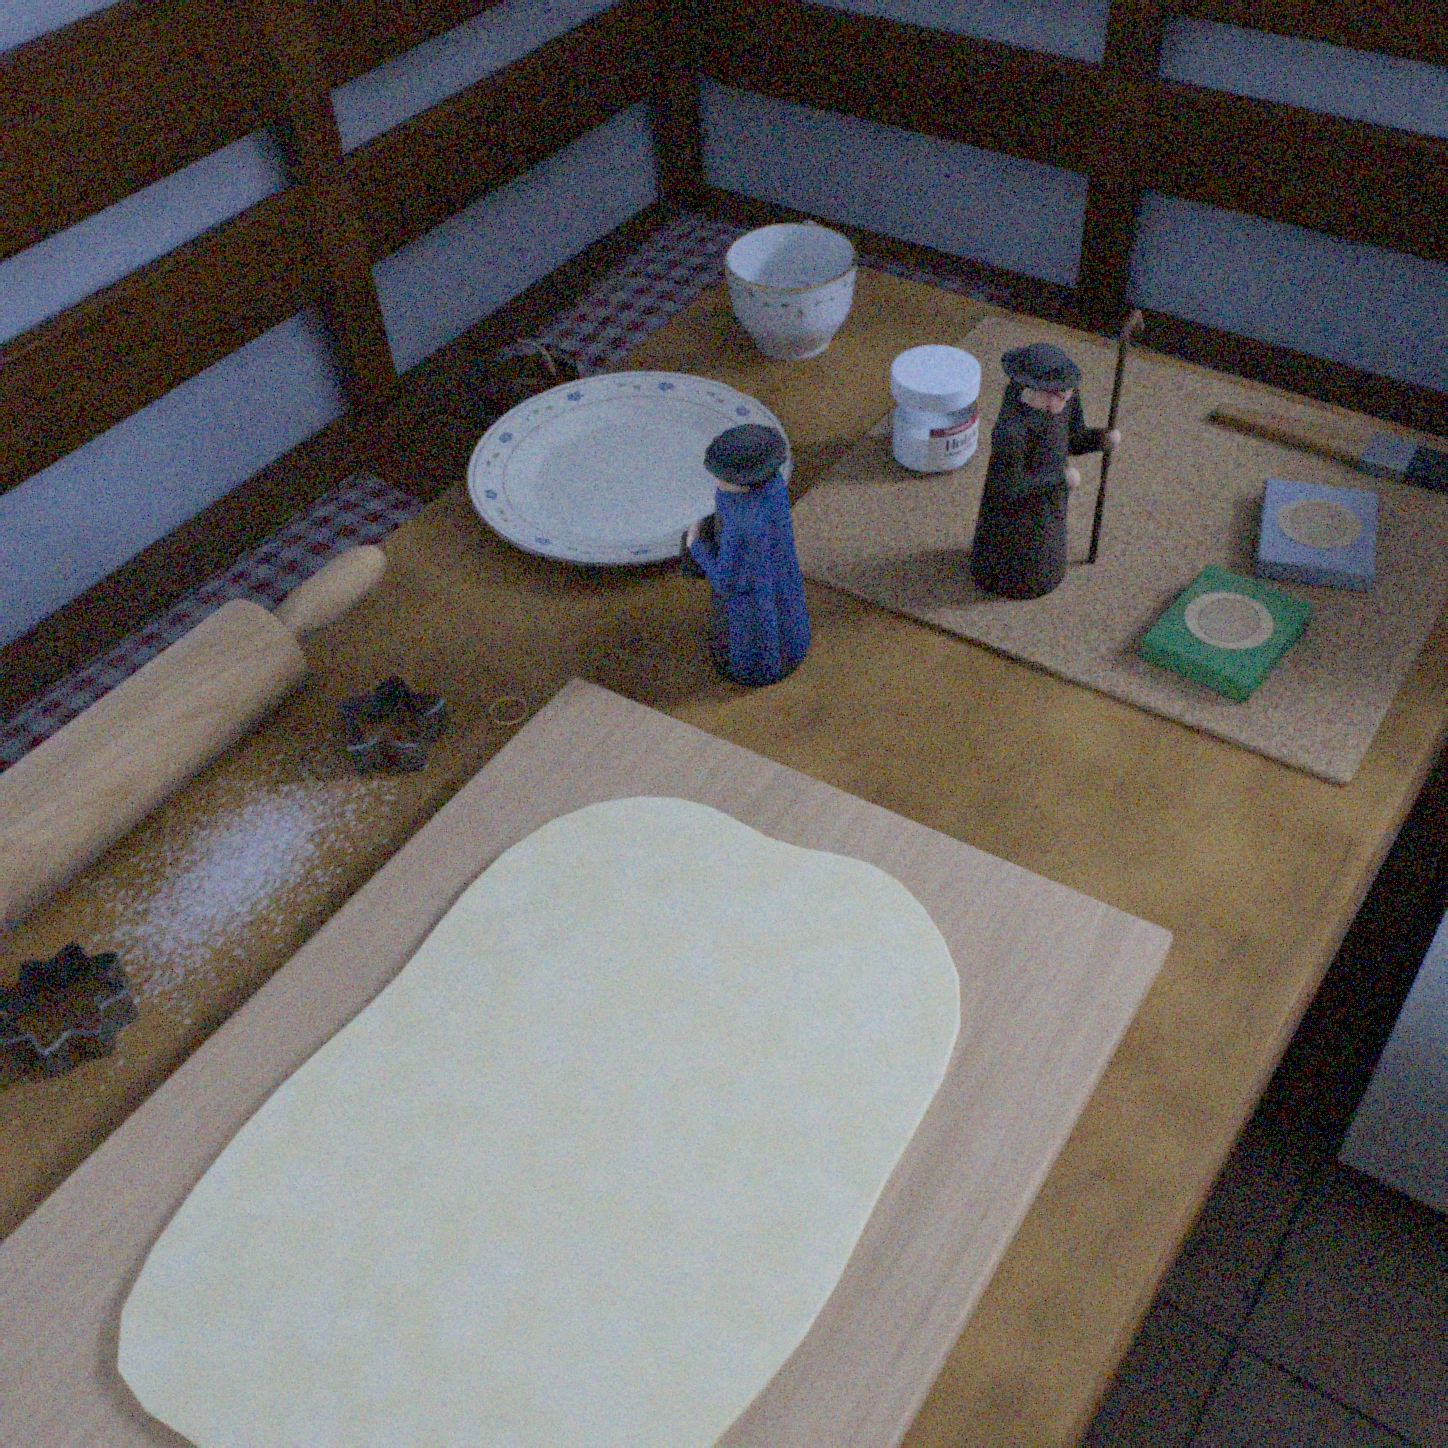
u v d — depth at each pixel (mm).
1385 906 1200
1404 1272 1327
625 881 688
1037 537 807
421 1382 536
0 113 1066
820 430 960
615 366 1020
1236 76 1375
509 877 693
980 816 734
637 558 850
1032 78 1443
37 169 1104
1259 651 779
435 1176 591
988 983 648
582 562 849
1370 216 1343
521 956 662
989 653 812
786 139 1696
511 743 758
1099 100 1415
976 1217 575
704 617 842
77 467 1275
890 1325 548
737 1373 534
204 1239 577
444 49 1432
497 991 650
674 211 1732
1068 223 1561
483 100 1442
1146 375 980
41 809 694
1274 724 762
